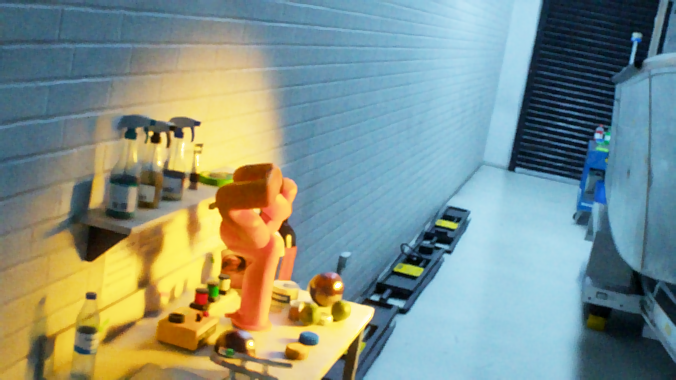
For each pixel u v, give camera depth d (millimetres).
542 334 6617
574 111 14118
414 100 7226
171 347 2794
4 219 2127
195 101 3073
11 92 2042
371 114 5801
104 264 2685
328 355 2962
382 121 6186
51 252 2372
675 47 5609
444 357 5814
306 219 4823
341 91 4941
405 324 6316
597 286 6568
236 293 3403
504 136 14497
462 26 8979
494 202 11507
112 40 2437
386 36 5725
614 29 13788
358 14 4928
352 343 3511
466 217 9824
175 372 2592
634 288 7084
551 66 14106
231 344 2798
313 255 5144
